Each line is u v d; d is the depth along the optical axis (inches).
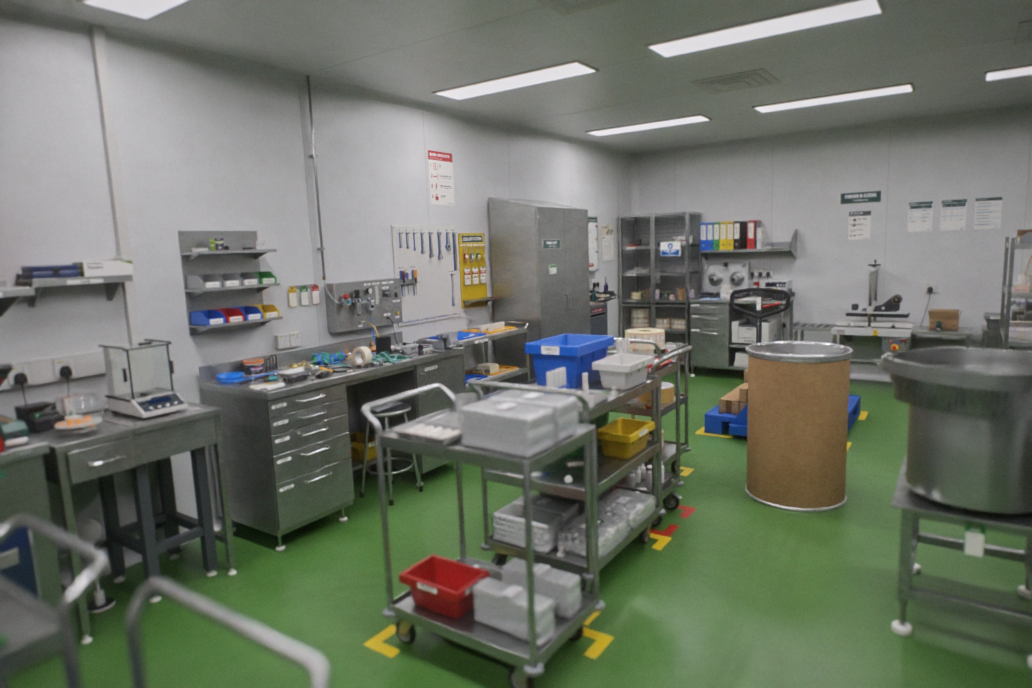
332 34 133.83
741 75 178.62
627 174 320.07
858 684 89.58
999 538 130.41
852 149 269.99
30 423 109.89
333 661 99.00
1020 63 178.23
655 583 118.14
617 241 314.65
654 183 320.04
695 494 158.96
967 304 255.16
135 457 111.16
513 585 95.23
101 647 104.87
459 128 213.92
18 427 99.50
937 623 102.87
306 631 107.18
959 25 143.33
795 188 284.35
